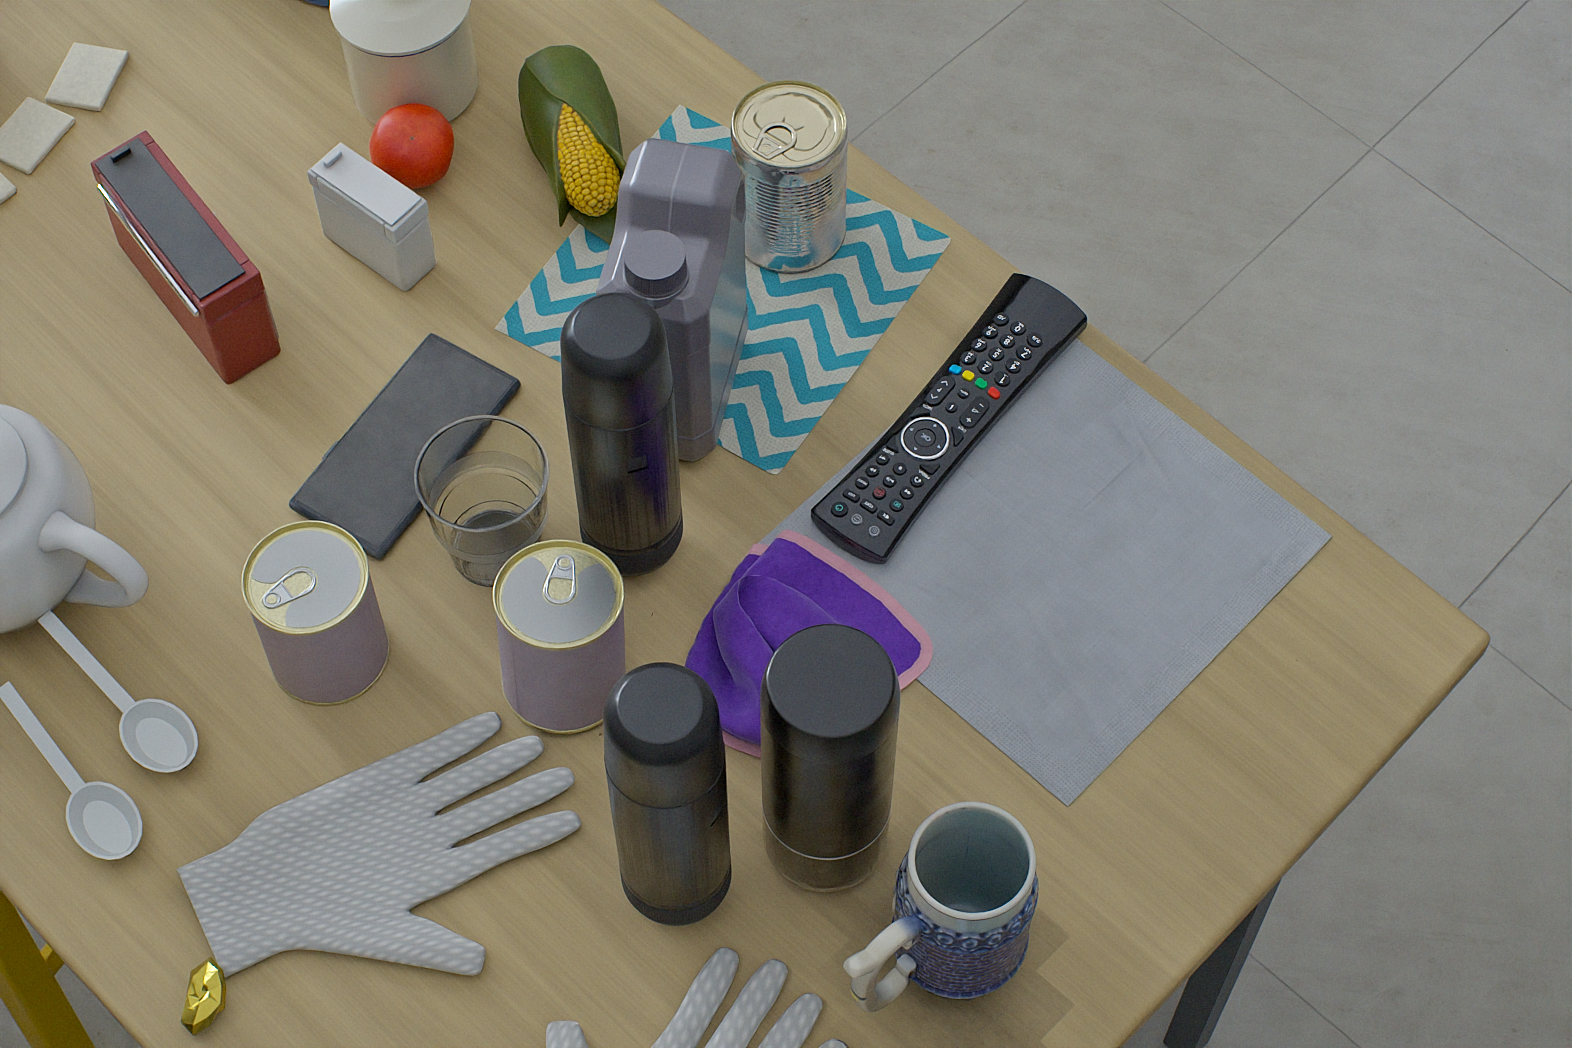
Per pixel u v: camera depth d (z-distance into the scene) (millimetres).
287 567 1474
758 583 1526
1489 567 2413
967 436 1595
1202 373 2530
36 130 1753
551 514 1594
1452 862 2257
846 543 1566
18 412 1512
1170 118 2697
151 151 1633
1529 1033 2171
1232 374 2529
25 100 1768
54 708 1528
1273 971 2208
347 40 1676
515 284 1684
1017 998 1428
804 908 1458
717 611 1524
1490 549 2423
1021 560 1571
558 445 1619
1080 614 1552
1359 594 1557
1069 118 2698
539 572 1468
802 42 2756
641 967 1441
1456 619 1547
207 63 1788
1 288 1691
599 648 1452
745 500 1597
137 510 1599
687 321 1468
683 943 1448
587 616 1451
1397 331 2554
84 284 1691
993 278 1681
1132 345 2548
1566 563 2414
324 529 1488
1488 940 2218
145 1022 1425
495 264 1692
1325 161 2666
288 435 1626
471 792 1491
